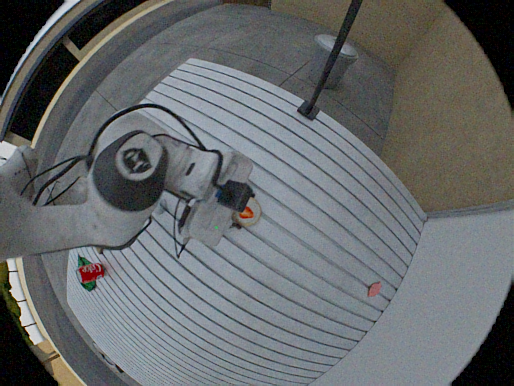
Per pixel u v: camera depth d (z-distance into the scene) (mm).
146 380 249
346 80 1318
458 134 253
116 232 127
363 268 355
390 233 368
